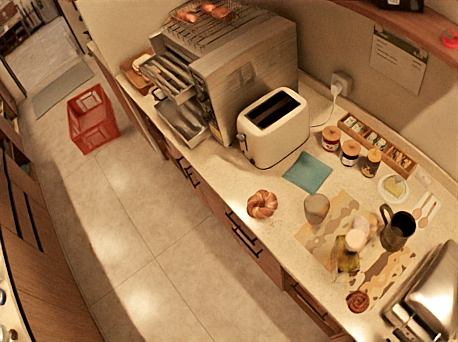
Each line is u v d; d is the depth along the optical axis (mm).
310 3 1026
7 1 4255
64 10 3160
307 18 1097
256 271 1820
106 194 2353
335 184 1075
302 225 1014
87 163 2584
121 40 1588
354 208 1009
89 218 2254
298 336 1555
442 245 771
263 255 1344
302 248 970
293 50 1113
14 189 1870
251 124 1047
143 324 1738
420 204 953
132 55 1696
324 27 1056
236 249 1923
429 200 954
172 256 1970
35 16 5037
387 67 919
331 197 1050
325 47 1127
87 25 1398
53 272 1693
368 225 915
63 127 2951
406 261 865
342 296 857
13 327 937
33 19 5048
